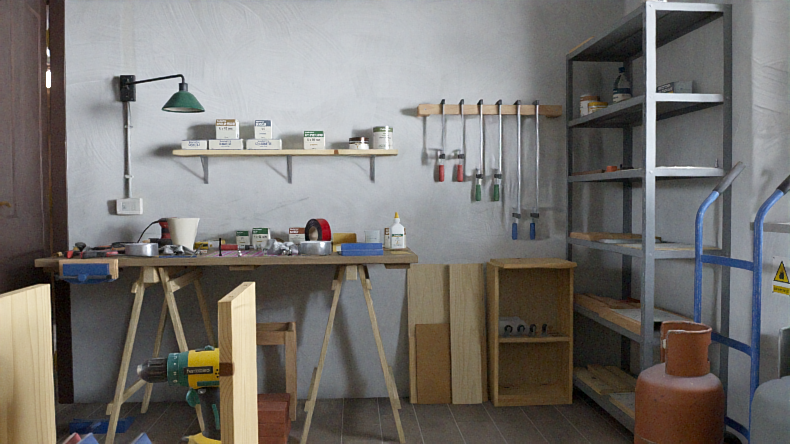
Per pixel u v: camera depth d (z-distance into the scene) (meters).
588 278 3.458
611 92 3.428
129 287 3.297
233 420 0.845
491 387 3.305
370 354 3.394
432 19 3.351
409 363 3.331
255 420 1.025
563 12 3.394
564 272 3.324
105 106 3.252
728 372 2.484
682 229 2.840
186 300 3.319
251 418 0.985
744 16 2.356
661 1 2.462
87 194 3.258
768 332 2.237
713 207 2.588
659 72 3.038
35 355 0.964
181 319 3.321
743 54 2.362
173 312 2.667
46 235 3.178
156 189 3.286
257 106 3.303
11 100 2.708
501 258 3.405
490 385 3.329
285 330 3.248
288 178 3.325
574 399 3.339
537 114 3.287
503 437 2.818
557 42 3.397
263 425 2.679
